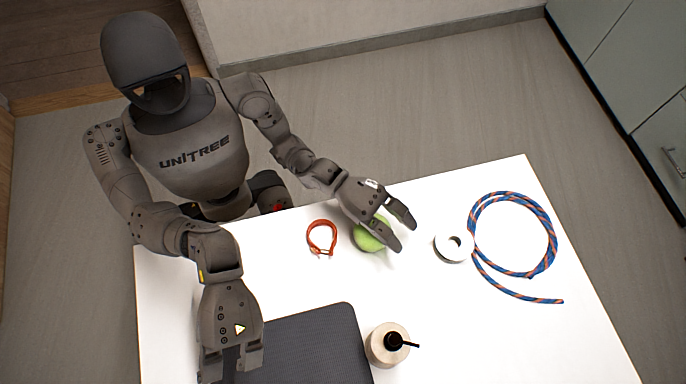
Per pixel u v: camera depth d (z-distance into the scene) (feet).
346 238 3.033
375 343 2.340
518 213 3.123
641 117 6.215
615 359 2.702
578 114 7.056
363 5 6.692
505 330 2.773
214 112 2.621
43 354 5.437
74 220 6.209
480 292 2.877
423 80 7.336
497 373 2.663
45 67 7.408
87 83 7.267
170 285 2.885
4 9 7.988
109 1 8.092
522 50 7.639
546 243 3.026
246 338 1.886
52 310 5.668
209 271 1.905
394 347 2.250
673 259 6.013
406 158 6.680
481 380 2.646
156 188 6.434
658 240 6.131
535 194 3.189
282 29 6.710
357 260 2.966
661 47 5.654
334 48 7.311
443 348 2.724
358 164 6.629
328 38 7.132
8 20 7.870
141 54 2.003
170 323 2.780
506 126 6.946
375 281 2.904
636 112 6.280
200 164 2.786
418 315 2.810
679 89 5.543
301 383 2.621
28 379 5.313
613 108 6.684
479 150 6.750
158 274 2.916
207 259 1.882
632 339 5.552
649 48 5.830
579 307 2.838
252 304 1.936
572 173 6.585
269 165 6.612
